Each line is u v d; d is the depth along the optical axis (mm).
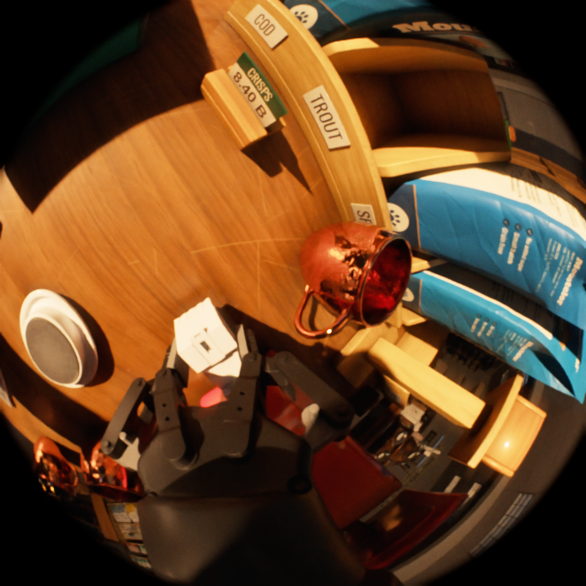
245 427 66
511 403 133
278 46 70
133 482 90
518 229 79
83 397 108
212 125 113
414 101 169
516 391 137
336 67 101
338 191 195
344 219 225
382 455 1335
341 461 114
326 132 138
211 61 73
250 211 166
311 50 66
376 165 143
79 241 84
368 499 82
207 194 139
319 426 79
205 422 73
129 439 55
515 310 129
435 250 176
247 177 151
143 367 153
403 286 190
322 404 83
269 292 212
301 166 174
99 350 118
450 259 166
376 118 179
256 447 64
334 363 335
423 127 200
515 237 85
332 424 77
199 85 85
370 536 75
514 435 102
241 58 58
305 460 59
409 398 647
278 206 180
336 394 87
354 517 73
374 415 4424
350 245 147
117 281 118
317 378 98
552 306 67
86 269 96
